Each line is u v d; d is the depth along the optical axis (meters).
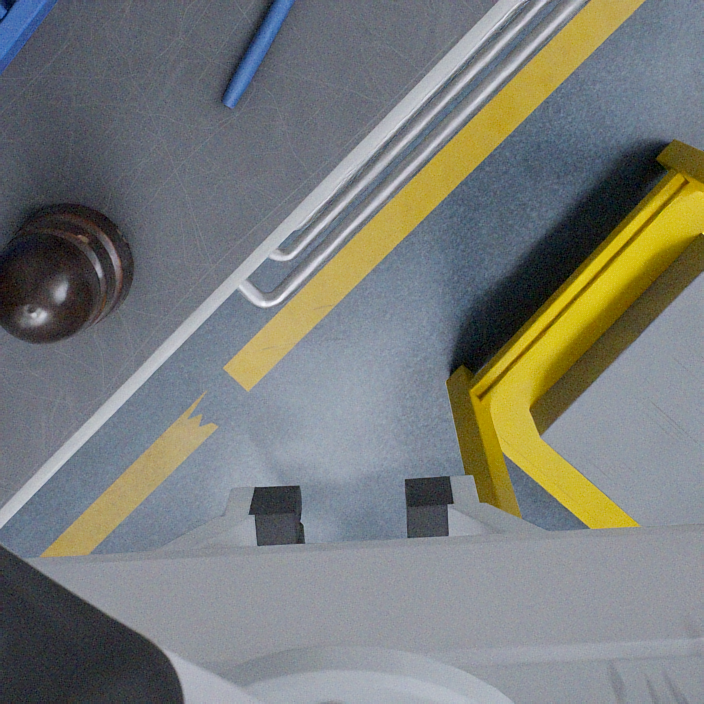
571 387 1.432
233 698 0.088
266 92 0.614
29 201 0.634
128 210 0.634
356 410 1.671
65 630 0.083
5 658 0.077
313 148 0.622
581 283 1.467
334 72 0.610
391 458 1.691
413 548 0.188
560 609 0.167
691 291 1.351
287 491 0.238
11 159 0.627
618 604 0.167
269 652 0.161
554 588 0.173
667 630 0.160
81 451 1.699
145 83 0.614
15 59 0.612
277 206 0.631
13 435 0.673
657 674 0.154
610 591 0.171
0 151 0.626
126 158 0.626
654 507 1.430
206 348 1.649
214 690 0.088
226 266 0.642
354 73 0.610
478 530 0.217
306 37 0.605
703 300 1.354
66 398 0.666
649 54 1.519
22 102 0.618
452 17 0.601
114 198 0.632
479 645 0.159
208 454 1.696
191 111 0.618
